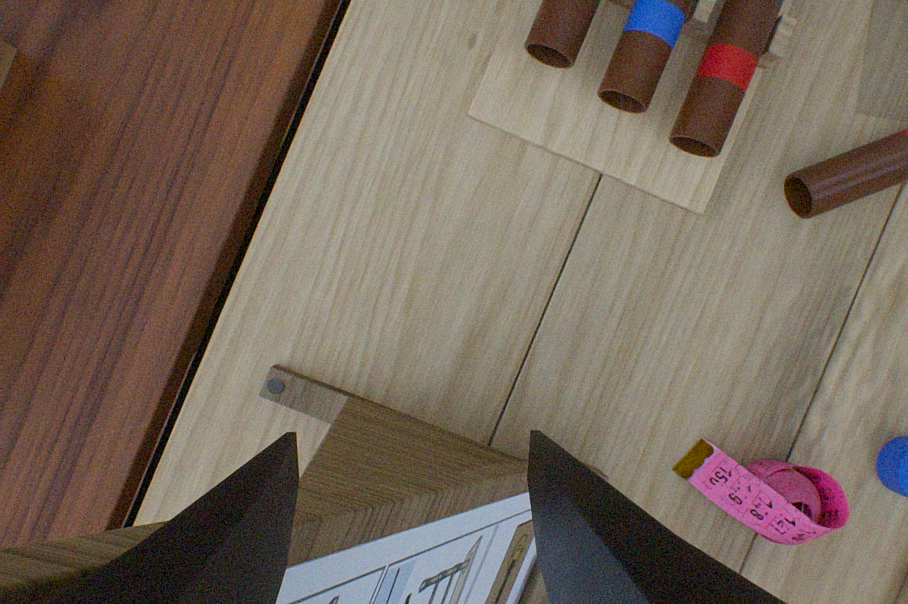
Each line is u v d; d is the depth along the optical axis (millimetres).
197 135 350
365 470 236
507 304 363
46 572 91
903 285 378
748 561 377
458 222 360
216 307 642
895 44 373
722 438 374
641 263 367
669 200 362
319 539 149
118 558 82
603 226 365
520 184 362
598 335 367
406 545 192
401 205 358
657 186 361
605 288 367
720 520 375
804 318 374
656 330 369
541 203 363
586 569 94
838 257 375
